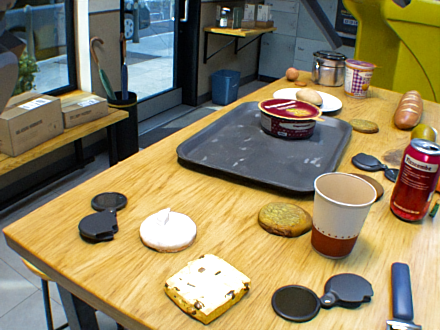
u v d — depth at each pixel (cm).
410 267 48.0
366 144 84.2
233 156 73.6
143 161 70.3
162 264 46.6
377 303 42.2
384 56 212.7
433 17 175.6
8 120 163.4
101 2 237.7
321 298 41.9
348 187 51.3
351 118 98.9
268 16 376.6
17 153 173.3
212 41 374.8
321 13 24.4
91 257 46.5
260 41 471.6
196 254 48.8
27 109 175.6
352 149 81.1
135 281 43.6
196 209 57.8
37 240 48.1
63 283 44.6
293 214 56.3
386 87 210.9
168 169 68.2
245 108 95.9
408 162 54.5
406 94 110.1
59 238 49.1
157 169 68.0
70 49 245.8
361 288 42.6
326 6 403.1
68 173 226.3
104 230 49.2
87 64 248.1
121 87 281.6
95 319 63.3
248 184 65.4
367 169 72.0
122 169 67.1
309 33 425.4
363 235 54.2
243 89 447.2
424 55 186.7
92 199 57.0
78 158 253.3
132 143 268.5
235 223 55.3
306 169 70.8
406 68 192.2
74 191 59.7
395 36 196.1
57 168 246.8
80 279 42.8
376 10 221.8
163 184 63.6
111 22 251.9
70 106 210.0
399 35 182.4
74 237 49.6
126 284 43.0
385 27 209.3
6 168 164.7
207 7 349.0
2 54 20.4
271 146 78.8
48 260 45.0
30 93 198.1
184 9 342.9
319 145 80.9
